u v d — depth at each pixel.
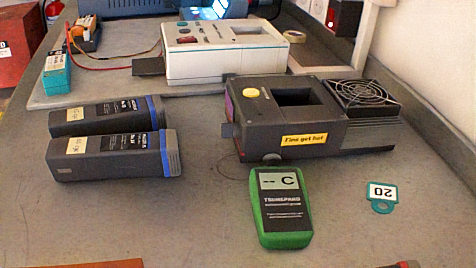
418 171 0.533
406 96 0.639
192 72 0.670
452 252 0.402
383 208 0.469
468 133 0.519
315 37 0.962
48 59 0.675
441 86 0.567
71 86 0.675
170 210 0.454
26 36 1.994
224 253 0.404
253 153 0.515
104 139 0.478
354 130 0.517
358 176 0.521
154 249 0.402
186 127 0.600
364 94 0.545
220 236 0.424
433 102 0.594
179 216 0.447
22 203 0.439
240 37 0.677
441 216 0.455
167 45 0.635
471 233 0.427
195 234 0.425
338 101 0.533
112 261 0.373
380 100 0.555
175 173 0.496
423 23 0.577
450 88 0.546
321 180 0.512
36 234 0.400
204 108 0.648
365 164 0.543
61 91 0.644
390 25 0.672
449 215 0.456
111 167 0.472
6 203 0.435
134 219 0.437
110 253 0.391
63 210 0.438
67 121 0.509
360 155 0.560
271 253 0.406
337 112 0.511
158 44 0.848
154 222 0.436
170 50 0.628
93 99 0.639
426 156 0.564
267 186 0.460
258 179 0.470
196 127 0.601
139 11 1.035
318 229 0.438
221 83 0.701
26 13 1.961
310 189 0.496
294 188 0.458
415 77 0.632
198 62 0.658
